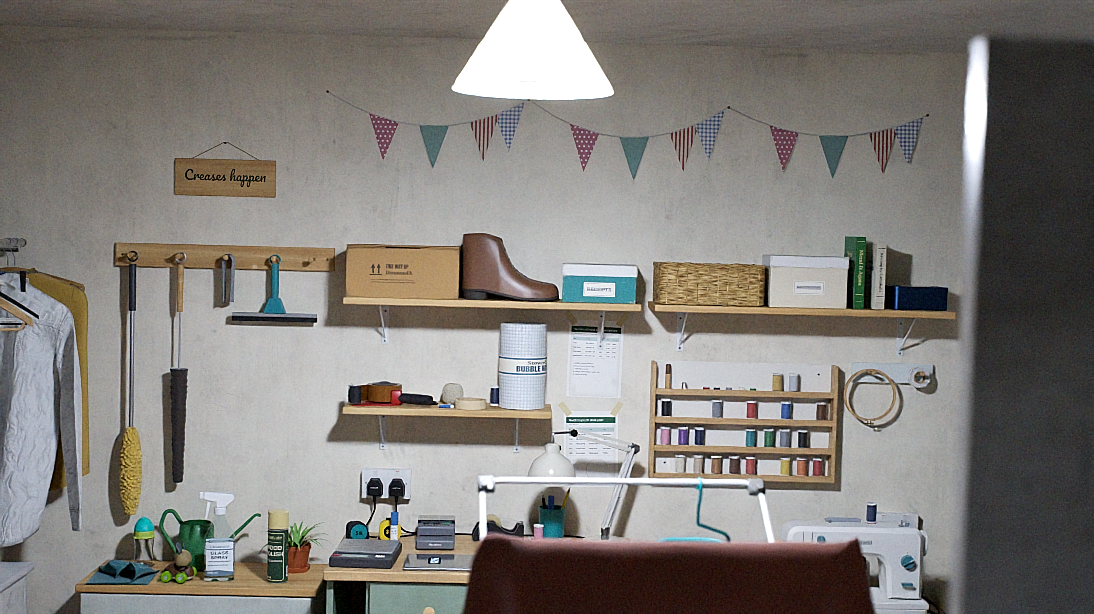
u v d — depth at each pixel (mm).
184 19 4011
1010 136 1236
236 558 4326
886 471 4350
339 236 4277
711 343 4318
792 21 3754
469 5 3629
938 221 4310
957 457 1279
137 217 4262
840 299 4120
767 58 4273
